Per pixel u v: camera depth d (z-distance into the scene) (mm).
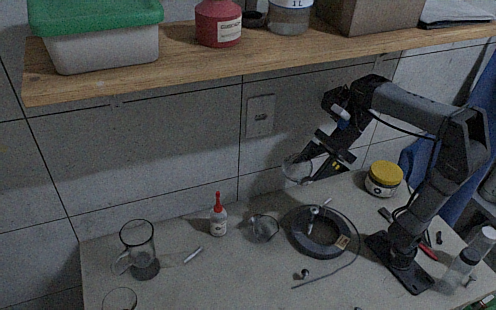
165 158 918
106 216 970
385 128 1170
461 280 955
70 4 538
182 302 878
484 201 1568
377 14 677
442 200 780
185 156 938
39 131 751
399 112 775
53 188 853
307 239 996
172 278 923
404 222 875
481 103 1173
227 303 881
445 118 677
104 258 956
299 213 1062
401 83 1062
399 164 1331
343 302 896
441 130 711
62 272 1046
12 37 626
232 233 1033
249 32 683
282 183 1156
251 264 962
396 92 784
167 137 879
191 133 898
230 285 916
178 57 598
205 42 626
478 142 719
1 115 703
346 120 866
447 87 1152
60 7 528
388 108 792
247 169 1055
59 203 887
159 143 882
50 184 843
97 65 546
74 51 518
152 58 575
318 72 922
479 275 969
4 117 707
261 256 982
